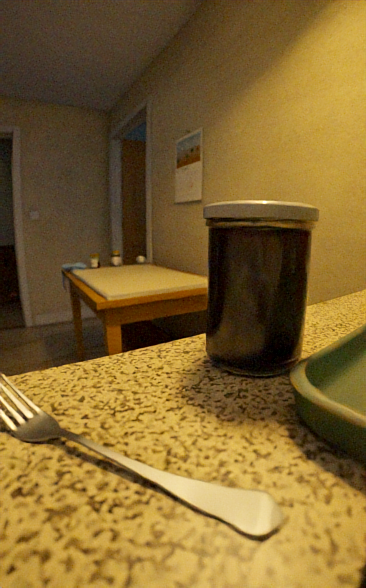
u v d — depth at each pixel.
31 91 2.200
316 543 0.077
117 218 2.966
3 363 1.949
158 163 1.951
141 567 0.071
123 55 1.790
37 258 2.722
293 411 0.150
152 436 0.132
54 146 2.590
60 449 0.118
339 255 0.918
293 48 0.919
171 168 1.804
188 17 1.426
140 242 3.121
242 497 0.094
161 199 1.967
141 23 1.469
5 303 3.639
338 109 0.827
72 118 2.623
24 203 2.546
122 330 1.863
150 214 2.126
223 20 1.201
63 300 2.954
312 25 0.841
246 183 1.253
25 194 2.534
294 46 0.914
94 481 0.102
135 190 2.977
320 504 0.091
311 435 0.130
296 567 0.071
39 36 1.529
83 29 1.495
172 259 1.925
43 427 0.129
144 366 0.206
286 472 0.108
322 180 0.931
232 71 1.210
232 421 0.144
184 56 1.523
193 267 1.714
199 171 1.525
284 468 0.110
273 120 1.065
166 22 1.466
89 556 0.074
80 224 2.913
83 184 2.844
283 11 0.924
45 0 1.275
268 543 0.078
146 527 0.084
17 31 1.477
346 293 0.911
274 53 0.994
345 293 0.915
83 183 2.841
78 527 0.082
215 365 0.209
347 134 0.820
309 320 0.312
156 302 1.177
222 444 0.127
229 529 0.084
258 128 1.140
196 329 1.764
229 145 1.311
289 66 0.950
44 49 1.655
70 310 3.005
